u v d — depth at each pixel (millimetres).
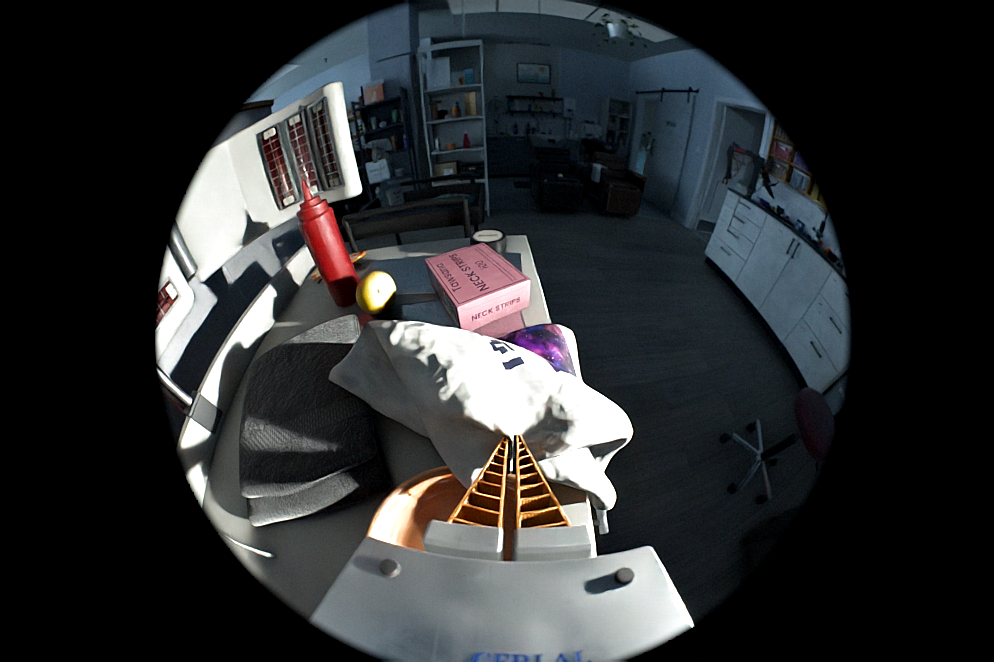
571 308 1518
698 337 1325
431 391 158
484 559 58
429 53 2039
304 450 153
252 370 211
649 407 1030
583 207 2950
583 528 65
